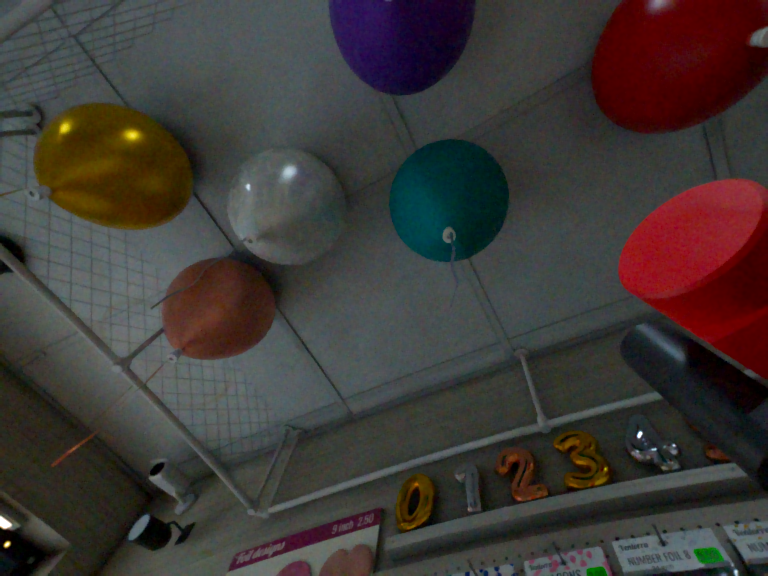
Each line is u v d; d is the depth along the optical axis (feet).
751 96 3.206
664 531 2.581
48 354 4.850
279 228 2.852
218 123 3.602
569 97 3.276
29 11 2.469
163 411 3.704
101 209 3.009
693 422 0.722
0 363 4.932
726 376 0.704
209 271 3.543
